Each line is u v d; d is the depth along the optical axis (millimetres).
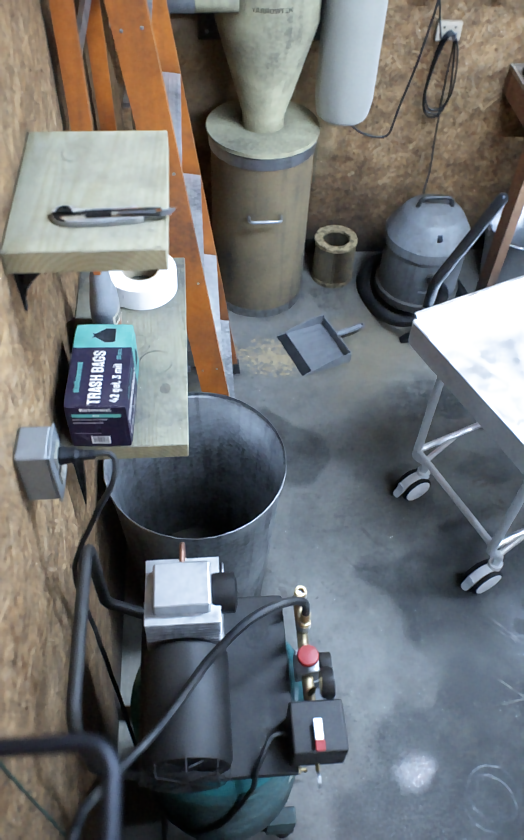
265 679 1376
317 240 3116
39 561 1177
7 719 963
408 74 2764
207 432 2082
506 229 2881
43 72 1359
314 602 2289
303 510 2500
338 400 2818
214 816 1467
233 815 1427
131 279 1589
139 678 1430
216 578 1268
